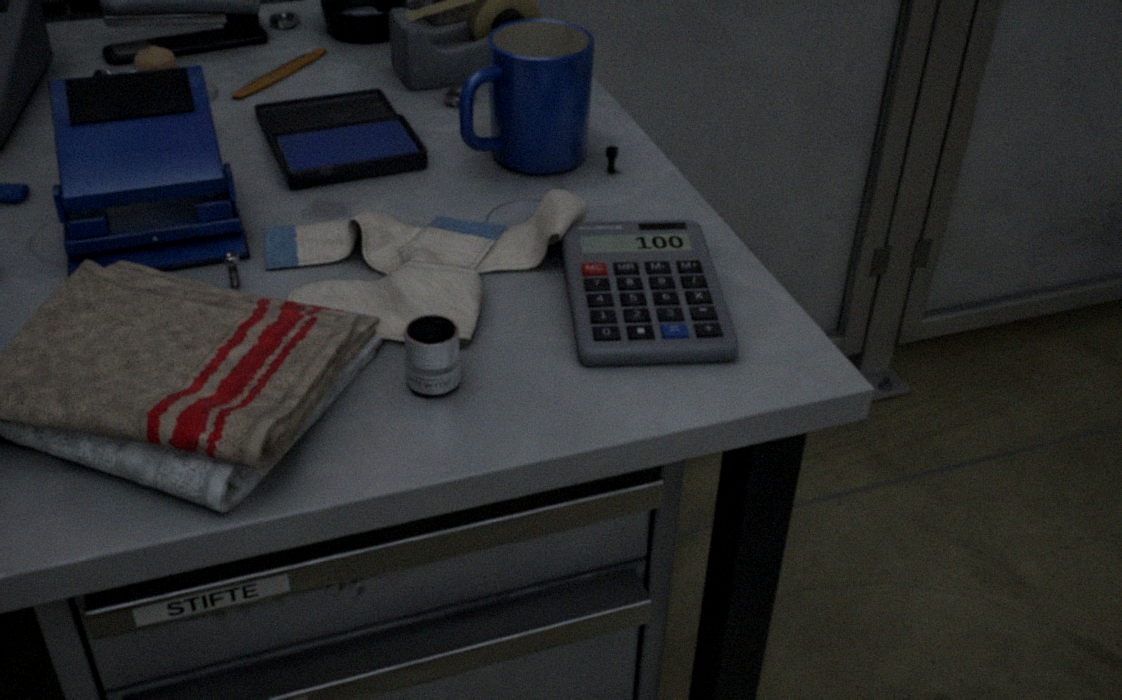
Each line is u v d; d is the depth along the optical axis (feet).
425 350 2.185
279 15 3.774
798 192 5.569
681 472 2.716
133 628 2.266
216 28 3.735
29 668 4.680
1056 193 6.182
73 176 2.472
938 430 6.080
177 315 2.262
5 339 2.362
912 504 5.622
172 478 1.973
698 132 5.177
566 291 2.573
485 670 2.887
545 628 2.703
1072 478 5.812
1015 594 5.177
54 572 1.888
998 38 5.461
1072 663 4.877
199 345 2.187
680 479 2.728
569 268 2.548
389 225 2.716
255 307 2.295
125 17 3.434
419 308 2.420
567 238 2.635
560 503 2.490
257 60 3.540
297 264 2.612
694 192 2.960
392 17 3.388
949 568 5.291
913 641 4.943
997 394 6.344
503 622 2.709
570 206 2.676
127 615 2.242
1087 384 6.445
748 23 4.952
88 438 2.036
